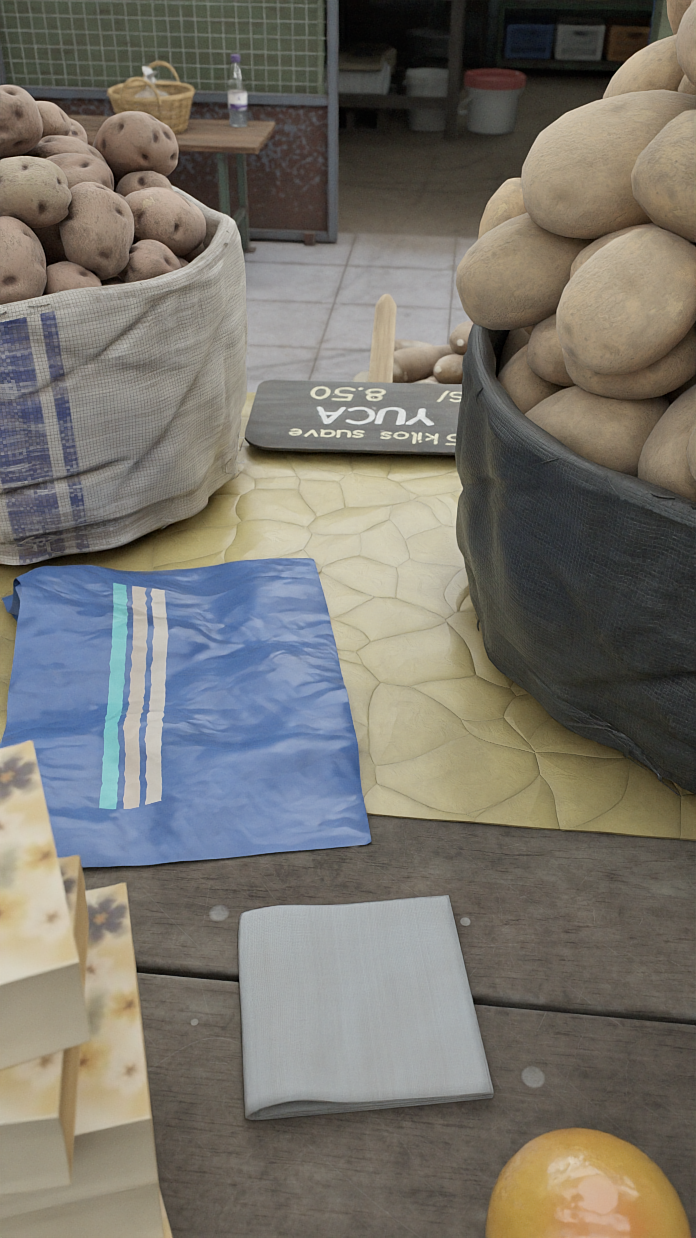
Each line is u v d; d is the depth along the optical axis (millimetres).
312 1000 595
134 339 847
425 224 4490
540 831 709
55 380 833
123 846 691
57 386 835
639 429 671
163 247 895
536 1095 562
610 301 597
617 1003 606
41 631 820
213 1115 551
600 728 738
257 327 3554
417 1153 537
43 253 826
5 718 791
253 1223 509
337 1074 560
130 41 3974
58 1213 404
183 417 922
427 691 820
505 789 737
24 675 803
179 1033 589
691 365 639
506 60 7055
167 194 914
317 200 4179
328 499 1053
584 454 680
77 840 684
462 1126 548
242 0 3859
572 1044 585
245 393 1038
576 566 675
